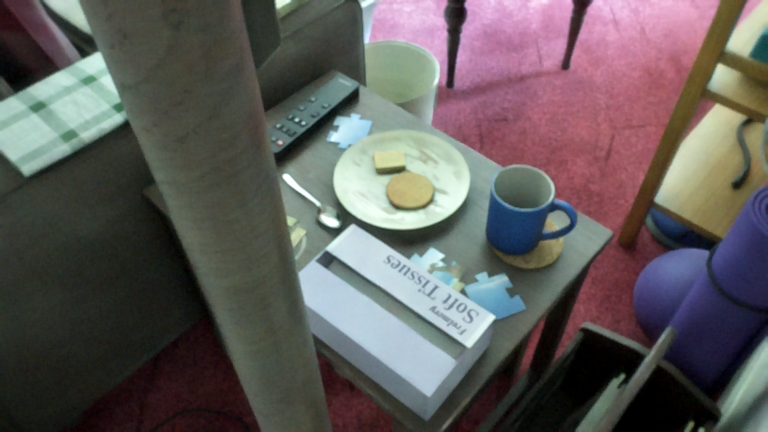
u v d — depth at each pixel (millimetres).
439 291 735
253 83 142
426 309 720
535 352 1125
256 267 177
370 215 881
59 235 890
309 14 1066
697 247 1432
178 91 127
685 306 934
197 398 1252
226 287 181
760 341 875
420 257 848
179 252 1046
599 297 1390
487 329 712
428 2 2167
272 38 151
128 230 981
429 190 908
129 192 944
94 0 113
